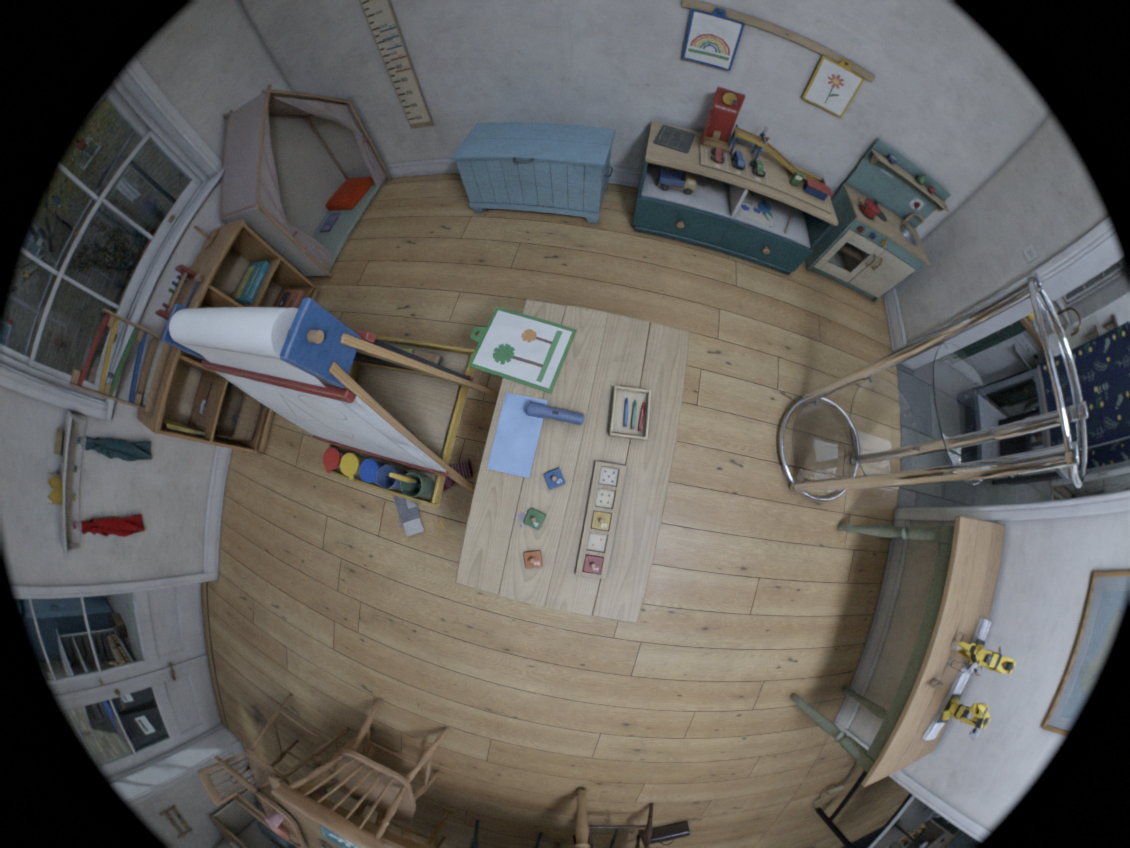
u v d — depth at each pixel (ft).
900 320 4.864
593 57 3.078
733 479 4.758
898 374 5.034
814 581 4.427
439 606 4.488
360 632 4.385
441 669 4.297
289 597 4.458
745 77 2.758
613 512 3.071
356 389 1.547
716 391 4.994
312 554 4.610
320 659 4.258
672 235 5.401
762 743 3.877
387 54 2.758
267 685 4.058
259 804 2.774
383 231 5.716
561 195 4.987
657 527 3.081
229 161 2.550
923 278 4.049
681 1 1.766
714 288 5.321
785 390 4.987
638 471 3.175
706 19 1.937
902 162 2.623
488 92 3.911
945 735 1.416
